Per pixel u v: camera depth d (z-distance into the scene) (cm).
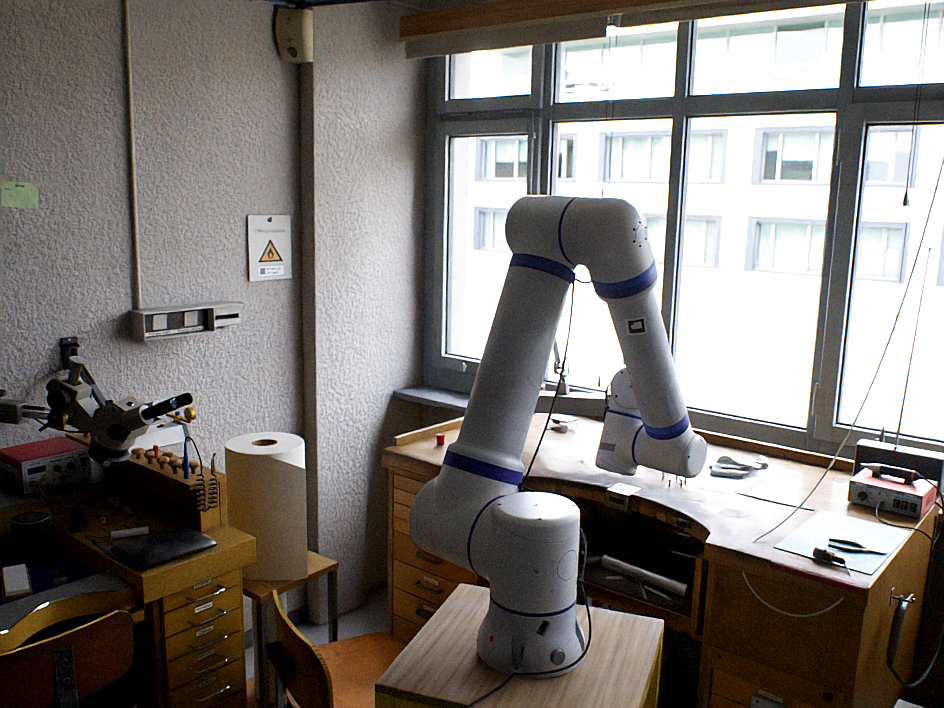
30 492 232.6
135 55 261.2
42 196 245.3
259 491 237.1
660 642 165.9
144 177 269.3
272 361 319.2
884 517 211.3
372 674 220.3
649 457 189.1
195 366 293.5
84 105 251.1
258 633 236.5
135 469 249.6
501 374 161.2
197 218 286.2
